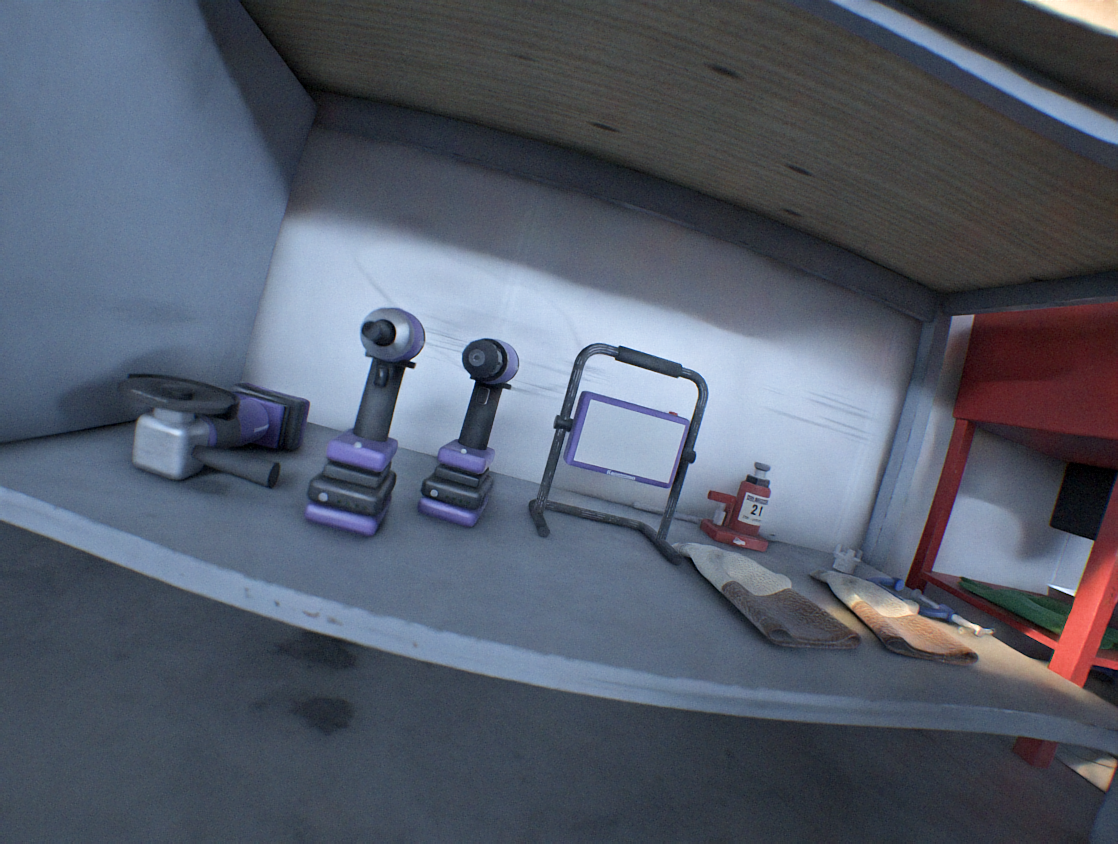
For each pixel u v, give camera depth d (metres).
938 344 1.022
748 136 0.707
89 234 0.470
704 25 0.498
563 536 0.721
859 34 0.392
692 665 0.431
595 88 0.701
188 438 0.496
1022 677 0.544
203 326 0.759
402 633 0.385
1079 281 0.688
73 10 0.371
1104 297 0.648
